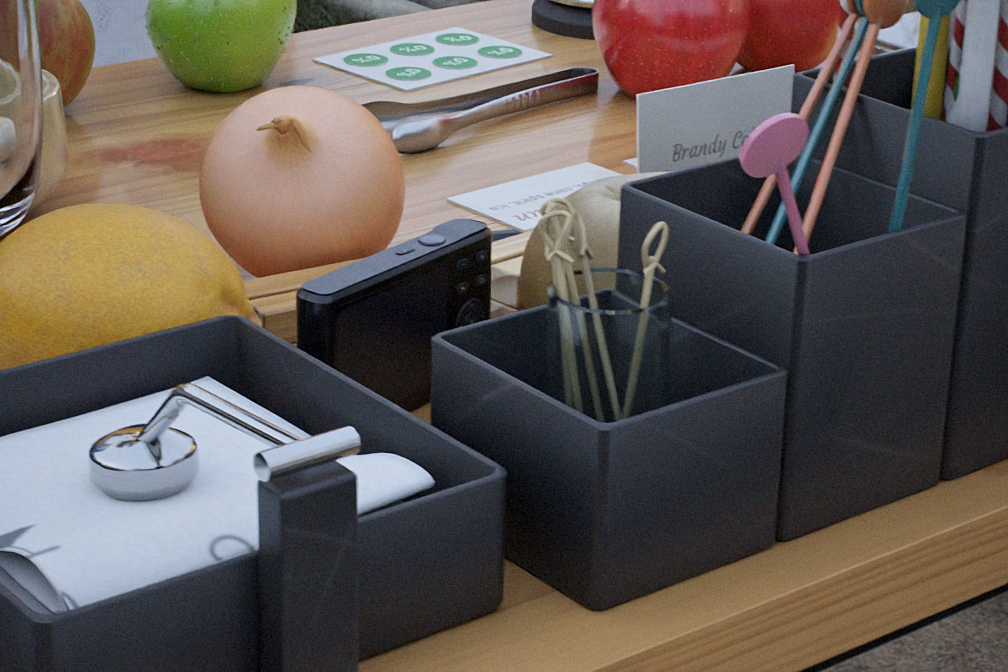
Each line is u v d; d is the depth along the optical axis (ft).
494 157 3.479
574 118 3.677
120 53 5.202
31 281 2.457
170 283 2.459
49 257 2.464
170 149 3.480
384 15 13.442
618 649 2.117
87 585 1.960
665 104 3.029
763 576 2.256
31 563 2.040
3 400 2.323
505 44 4.073
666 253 2.356
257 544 2.047
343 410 2.329
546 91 3.721
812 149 2.440
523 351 2.378
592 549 2.155
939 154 2.356
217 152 2.851
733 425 2.209
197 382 2.424
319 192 2.795
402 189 2.897
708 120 3.081
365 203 2.827
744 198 2.513
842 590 2.279
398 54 3.994
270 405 2.448
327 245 2.826
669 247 2.350
